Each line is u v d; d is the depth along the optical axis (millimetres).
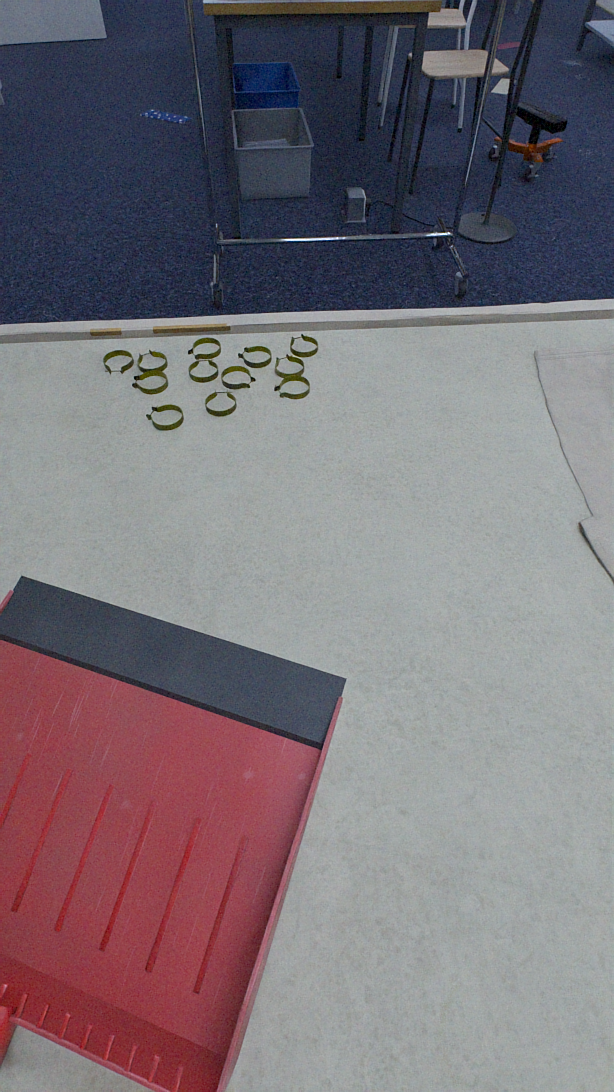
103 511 558
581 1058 324
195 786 362
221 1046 322
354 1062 323
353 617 492
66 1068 321
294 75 3243
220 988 330
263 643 476
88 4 4241
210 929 338
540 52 4274
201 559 526
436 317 781
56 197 2819
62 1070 320
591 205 2797
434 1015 335
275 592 506
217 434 622
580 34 4237
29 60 4097
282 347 716
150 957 337
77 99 3632
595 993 341
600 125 3417
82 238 2579
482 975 346
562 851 386
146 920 344
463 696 450
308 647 474
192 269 2427
